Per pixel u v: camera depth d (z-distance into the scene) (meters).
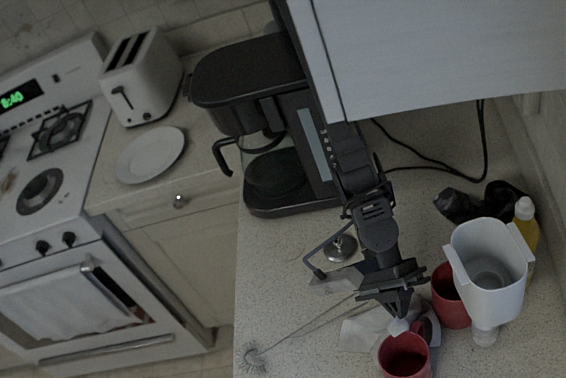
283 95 0.848
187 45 1.536
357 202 0.796
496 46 0.420
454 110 1.176
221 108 0.887
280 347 1.007
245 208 1.181
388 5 0.384
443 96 0.473
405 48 0.424
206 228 1.554
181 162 1.309
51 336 1.733
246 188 1.158
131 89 1.302
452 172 1.088
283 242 1.113
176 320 1.841
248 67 0.875
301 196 1.109
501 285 0.802
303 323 1.018
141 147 1.372
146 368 2.182
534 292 0.938
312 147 0.959
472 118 1.153
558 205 0.875
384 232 0.767
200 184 1.306
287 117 0.892
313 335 1.002
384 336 0.939
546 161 0.888
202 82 0.888
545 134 0.852
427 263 1.013
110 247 1.490
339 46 0.420
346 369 0.958
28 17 1.333
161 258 1.650
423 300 0.974
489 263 0.825
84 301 1.572
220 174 1.282
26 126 1.634
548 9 0.382
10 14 1.304
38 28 1.379
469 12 0.390
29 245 1.404
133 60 1.275
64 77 1.497
